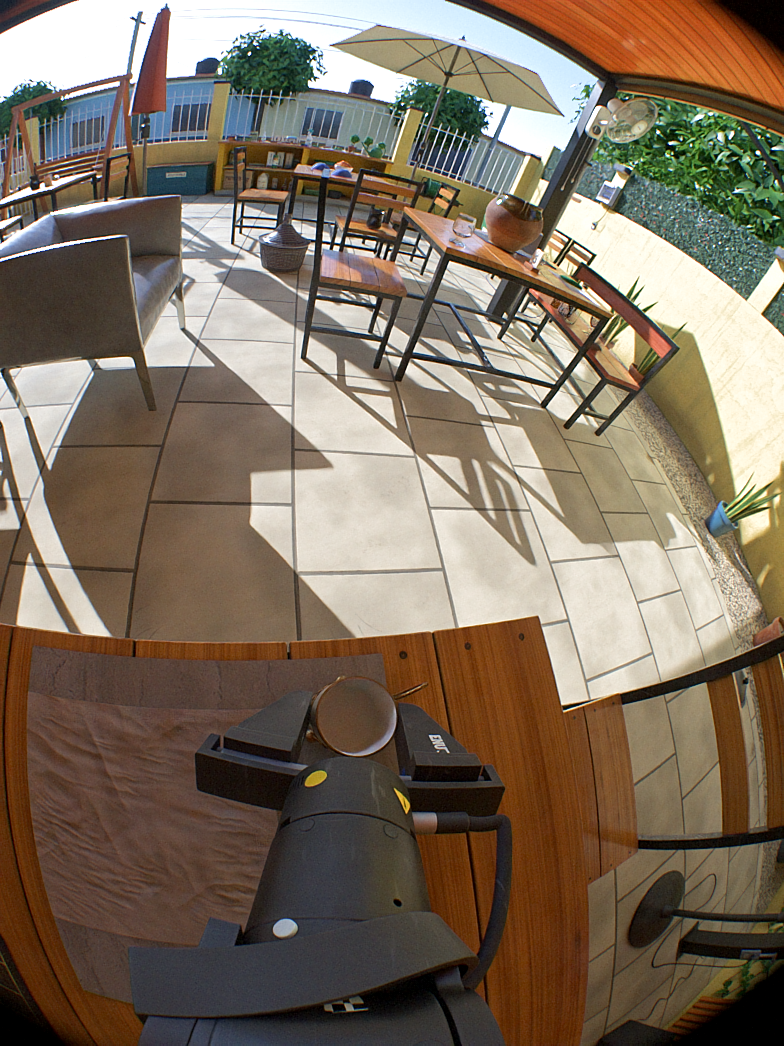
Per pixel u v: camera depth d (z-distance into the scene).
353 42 1.393
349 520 1.220
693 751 0.964
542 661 0.327
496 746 0.270
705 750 0.971
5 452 0.980
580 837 0.222
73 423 1.140
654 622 1.308
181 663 0.249
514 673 0.314
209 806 0.192
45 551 0.866
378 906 0.056
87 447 1.104
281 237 2.010
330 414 1.481
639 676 1.135
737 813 0.251
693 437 2.441
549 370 2.339
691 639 1.311
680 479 2.134
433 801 0.132
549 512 1.494
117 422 1.198
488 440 1.652
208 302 1.798
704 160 1.739
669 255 2.263
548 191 1.655
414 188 4.193
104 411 1.210
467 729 0.275
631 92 0.757
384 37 1.260
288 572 1.066
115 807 0.167
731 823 0.250
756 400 1.754
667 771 0.903
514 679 0.311
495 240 1.415
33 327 0.780
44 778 0.156
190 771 0.204
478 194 4.272
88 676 0.217
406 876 0.072
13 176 1.943
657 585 1.442
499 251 1.389
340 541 1.168
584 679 1.084
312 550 1.126
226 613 0.949
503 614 1.161
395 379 1.727
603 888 0.611
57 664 0.212
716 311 1.953
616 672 1.125
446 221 1.545
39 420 1.101
